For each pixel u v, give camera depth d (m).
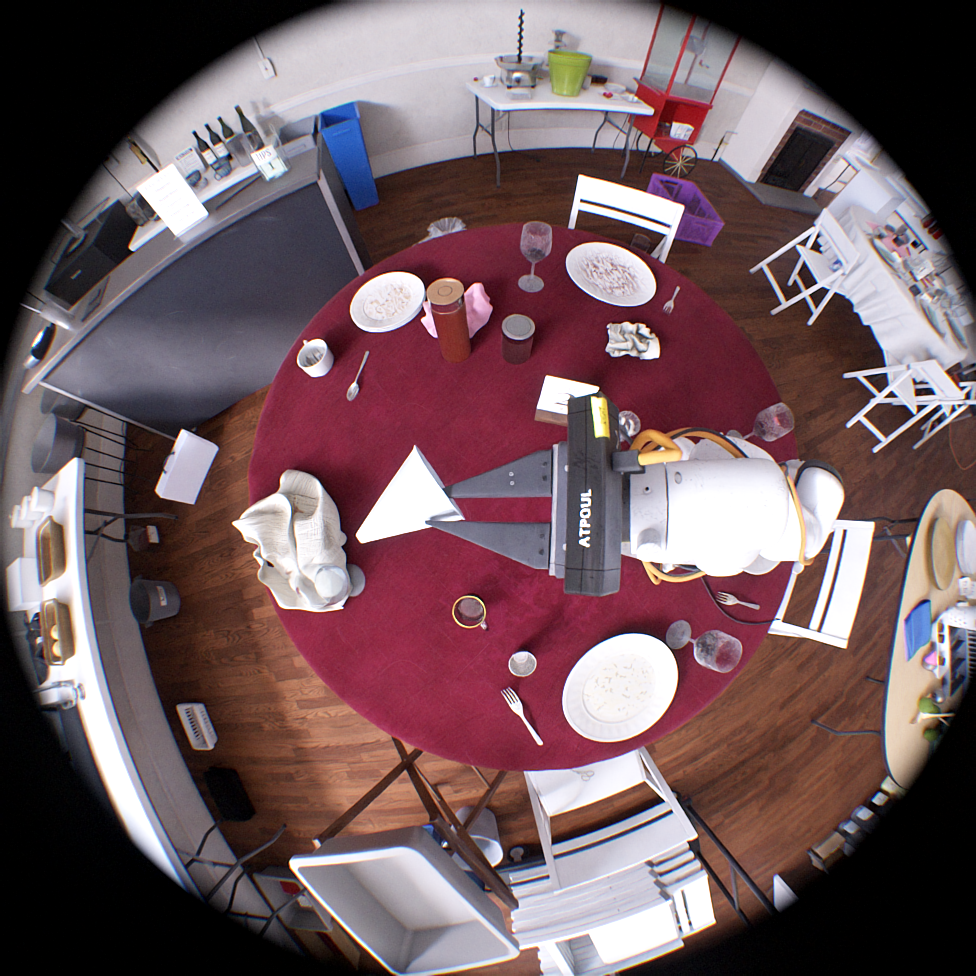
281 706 1.274
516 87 1.267
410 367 0.774
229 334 1.018
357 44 0.885
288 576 0.666
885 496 1.496
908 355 1.186
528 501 0.717
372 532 0.358
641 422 0.752
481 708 0.632
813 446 1.555
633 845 0.557
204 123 0.915
